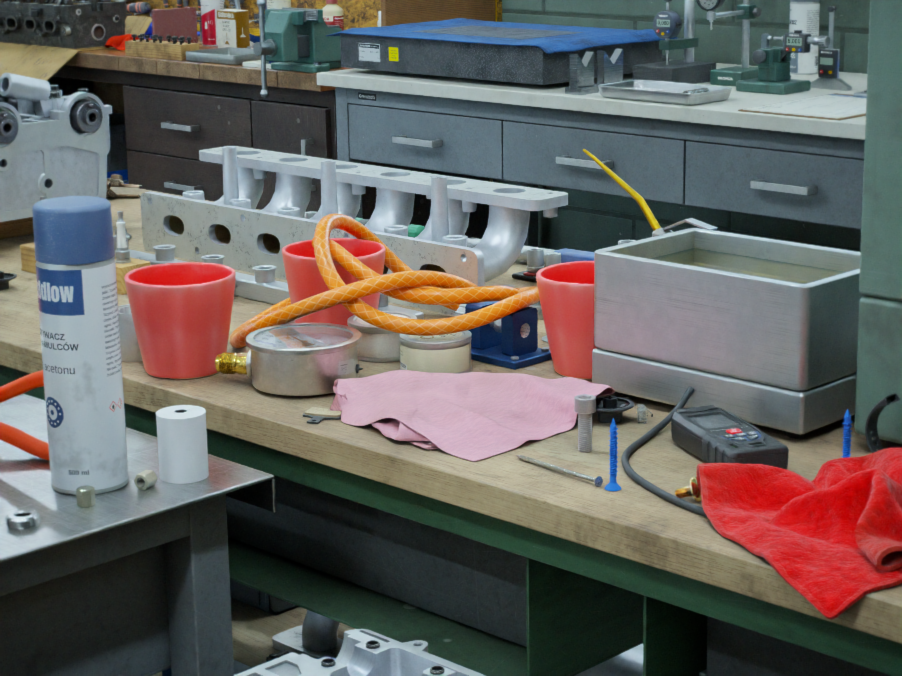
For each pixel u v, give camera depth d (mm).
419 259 2040
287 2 4981
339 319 1875
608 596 1606
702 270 1586
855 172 3380
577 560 1453
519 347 1814
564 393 1621
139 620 1599
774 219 4389
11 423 1751
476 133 4035
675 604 1390
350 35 4272
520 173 3965
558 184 3895
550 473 1486
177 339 1759
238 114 4758
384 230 2106
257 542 1873
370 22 5203
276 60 4500
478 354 1826
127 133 5113
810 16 4083
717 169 3598
